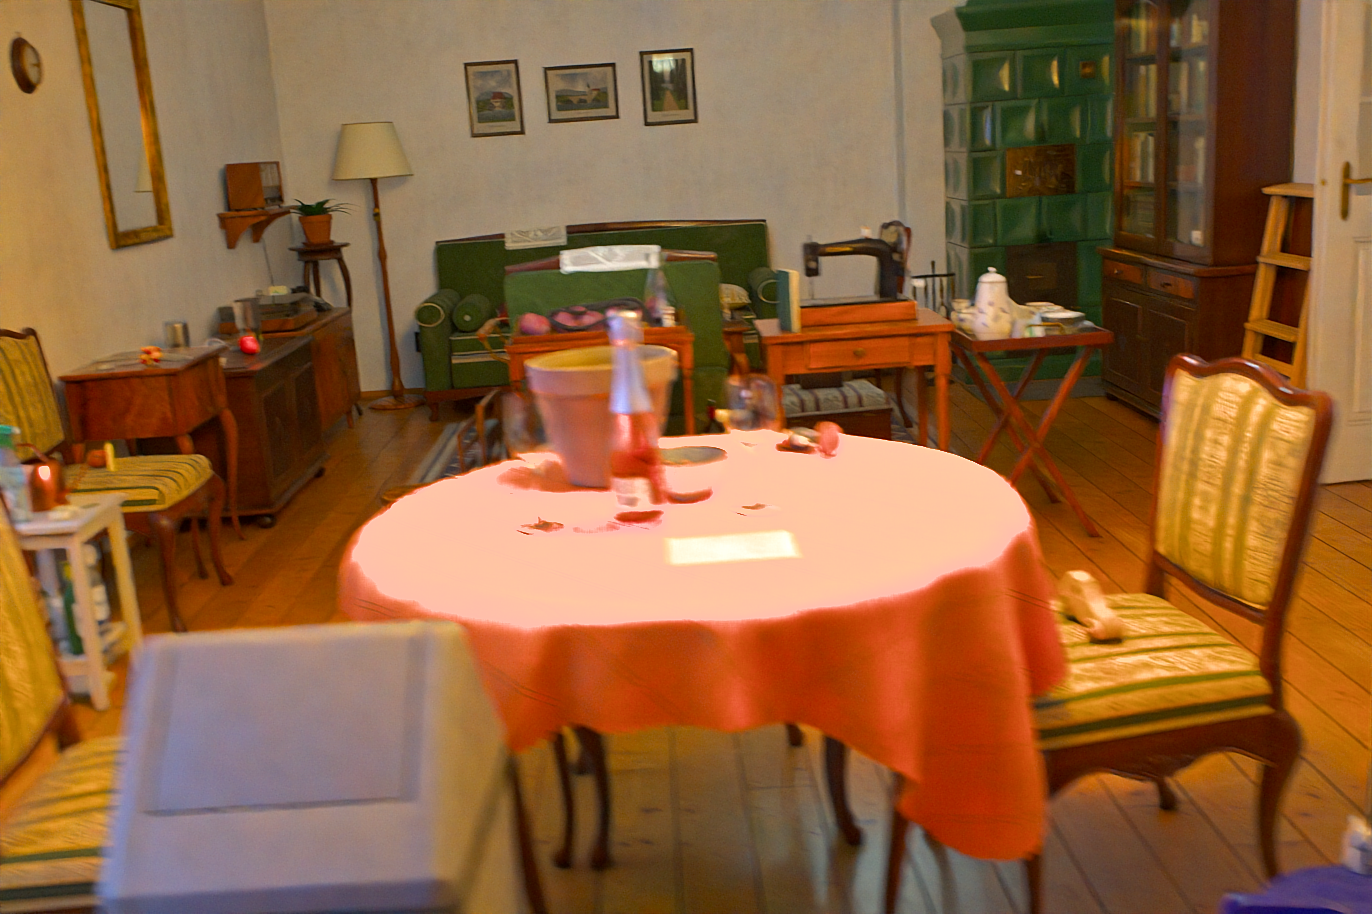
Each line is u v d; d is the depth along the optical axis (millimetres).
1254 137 5099
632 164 7552
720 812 2737
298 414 5544
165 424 4427
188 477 4116
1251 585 2168
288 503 5489
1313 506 2068
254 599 4287
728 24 7401
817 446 2483
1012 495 2059
